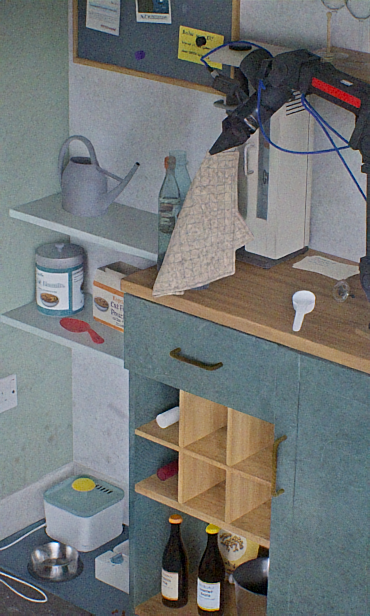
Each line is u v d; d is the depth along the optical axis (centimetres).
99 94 385.9
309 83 305.7
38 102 385.2
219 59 338.6
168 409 359.1
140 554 365.0
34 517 420.8
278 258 345.5
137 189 386.5
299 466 320.3
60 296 390.0
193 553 381.4
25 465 415.3
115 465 419.5
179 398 361.2
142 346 339.7
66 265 387.1
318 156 348.5
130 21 371.5
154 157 380.0
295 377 313.7
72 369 419.9
